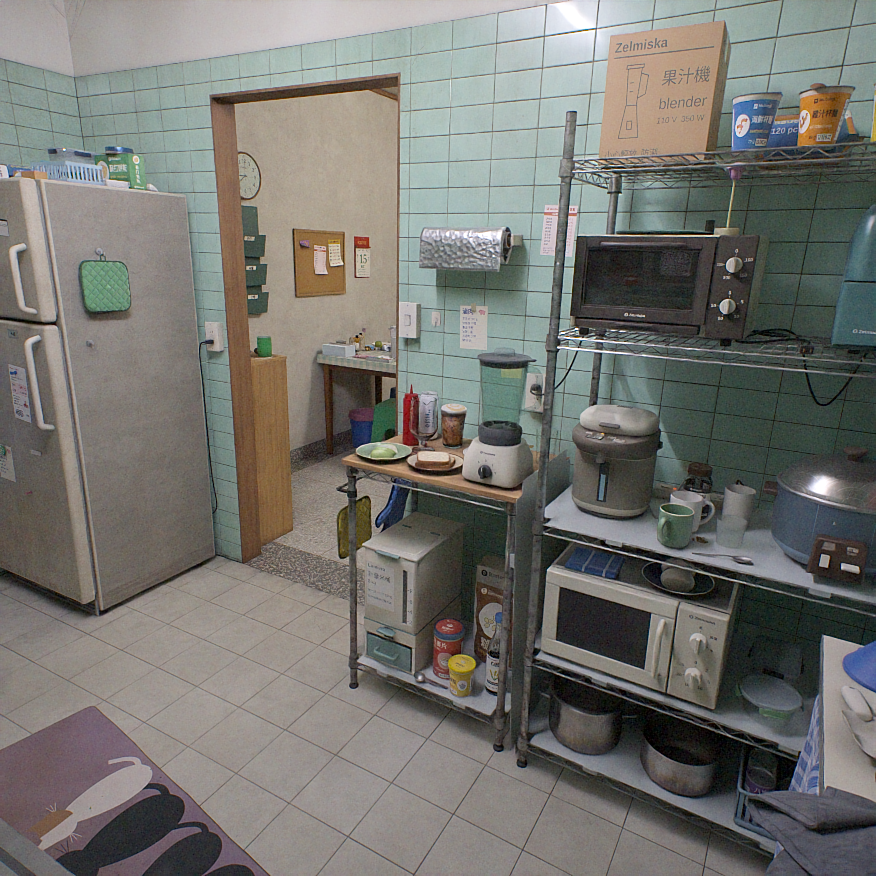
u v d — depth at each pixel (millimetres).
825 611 1894
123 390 2600
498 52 1990
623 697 1735
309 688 2289
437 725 2129
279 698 2236
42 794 1841
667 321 1513
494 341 2216
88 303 2388
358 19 2197
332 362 4568
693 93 1454
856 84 1590
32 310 2287
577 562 1802
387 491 4142
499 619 2030
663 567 1737
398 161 2241
